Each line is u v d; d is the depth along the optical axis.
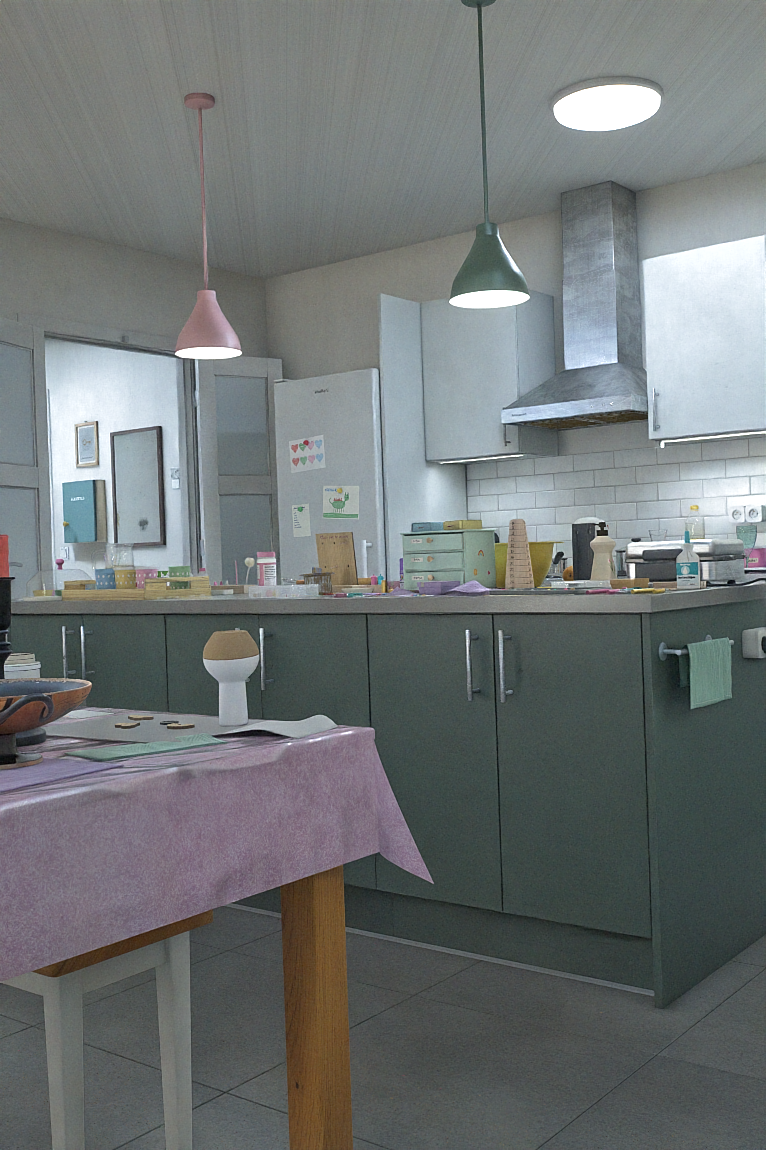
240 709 1.865
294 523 5.548
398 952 3.082
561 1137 2.074
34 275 5.357
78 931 1.381
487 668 2.892
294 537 5.551
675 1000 2.687
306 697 3.253
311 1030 1.776
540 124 4.330
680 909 2.717
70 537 7.473
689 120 4.343
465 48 3.662
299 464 5.519
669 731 2.693
